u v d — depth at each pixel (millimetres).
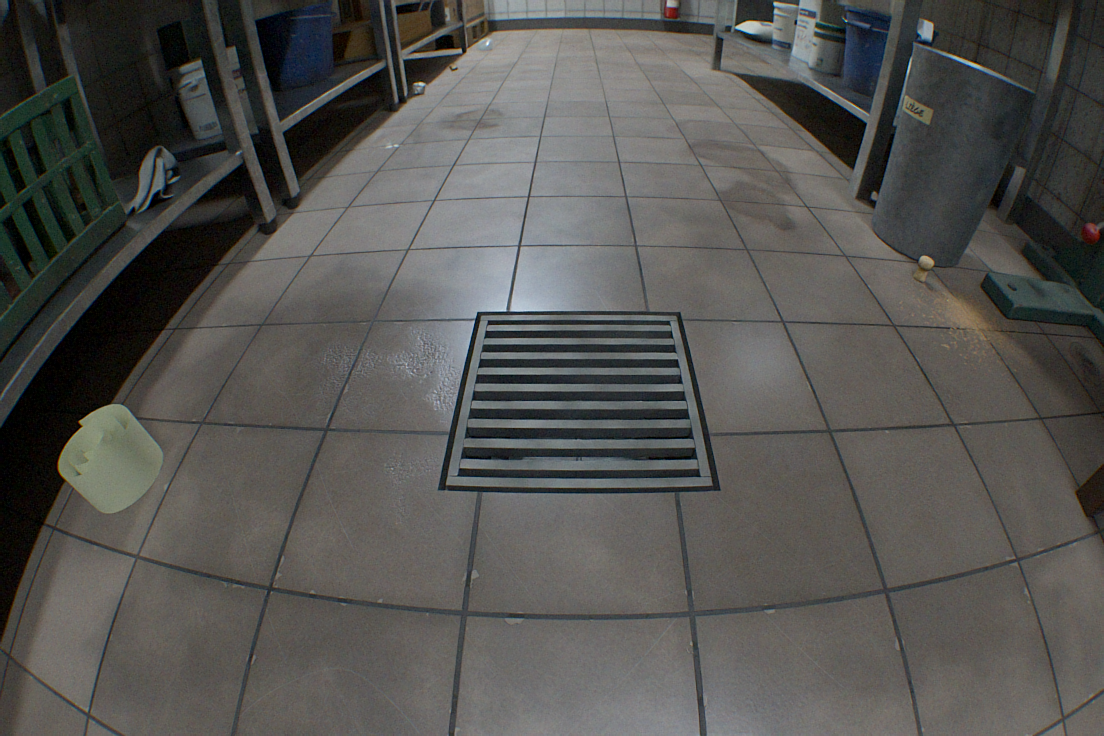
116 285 827
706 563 431
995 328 679
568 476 520
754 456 517
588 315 695
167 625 358
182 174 725
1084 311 671
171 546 422
